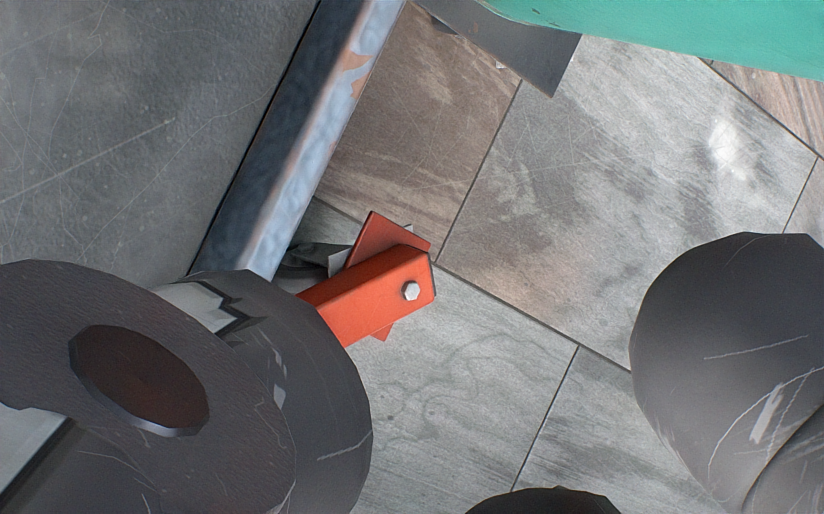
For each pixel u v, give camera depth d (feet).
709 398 0.417
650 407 0.437
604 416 6.176
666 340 0.426
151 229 1.408
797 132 6.477
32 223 1.335
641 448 6.362
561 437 6.053
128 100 1.362
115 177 1.373
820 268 0.425
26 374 0.342
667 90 5.941
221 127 1.426
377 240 4.782
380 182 5.204
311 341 0.433
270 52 1.439
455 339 5.586
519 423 5.892
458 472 5.758
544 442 6.001
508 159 5.531
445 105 5.294
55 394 0.343
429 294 4.782
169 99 1.386
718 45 3.870
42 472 0.314
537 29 4.972
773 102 6.337
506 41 4.905
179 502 0.338
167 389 0.368
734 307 0.418
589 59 5.652
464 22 4.783
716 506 6.763
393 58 5.112
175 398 0.366
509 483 5.938
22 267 0.375
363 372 5.362
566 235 5.800
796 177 6.547
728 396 0.414
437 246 5.426
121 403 0.352
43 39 1.300
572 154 5.717
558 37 5.035
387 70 5.109
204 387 0.381
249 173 1.441
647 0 3.862
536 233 5.704
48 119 1.321
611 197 5.897
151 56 1.365
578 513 0.468
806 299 0.416
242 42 1.418
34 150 1.320
